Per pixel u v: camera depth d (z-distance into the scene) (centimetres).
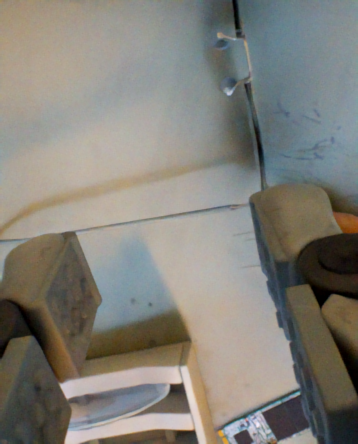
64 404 7.5
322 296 6.4
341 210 23.7
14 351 6.7
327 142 23.2
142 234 24.8
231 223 24.3
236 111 23.4
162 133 23.9
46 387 7.0
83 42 23.6
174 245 24.8
